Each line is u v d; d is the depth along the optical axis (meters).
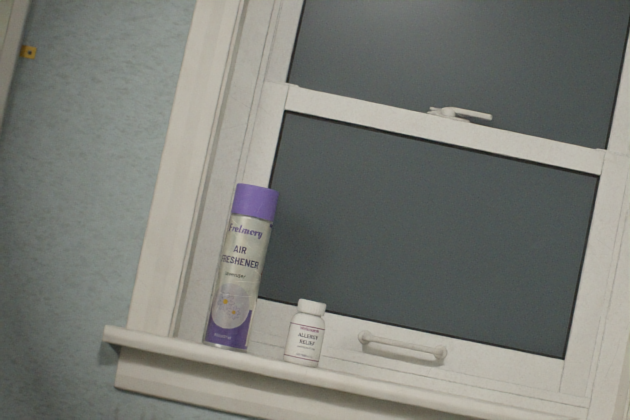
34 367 2.106
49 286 2.115
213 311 2.115
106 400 2.110
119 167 2.135
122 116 2.140
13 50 2.116
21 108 2.130
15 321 2.108
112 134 2.137
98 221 2.127
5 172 2.122
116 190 2.132
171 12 2.155
